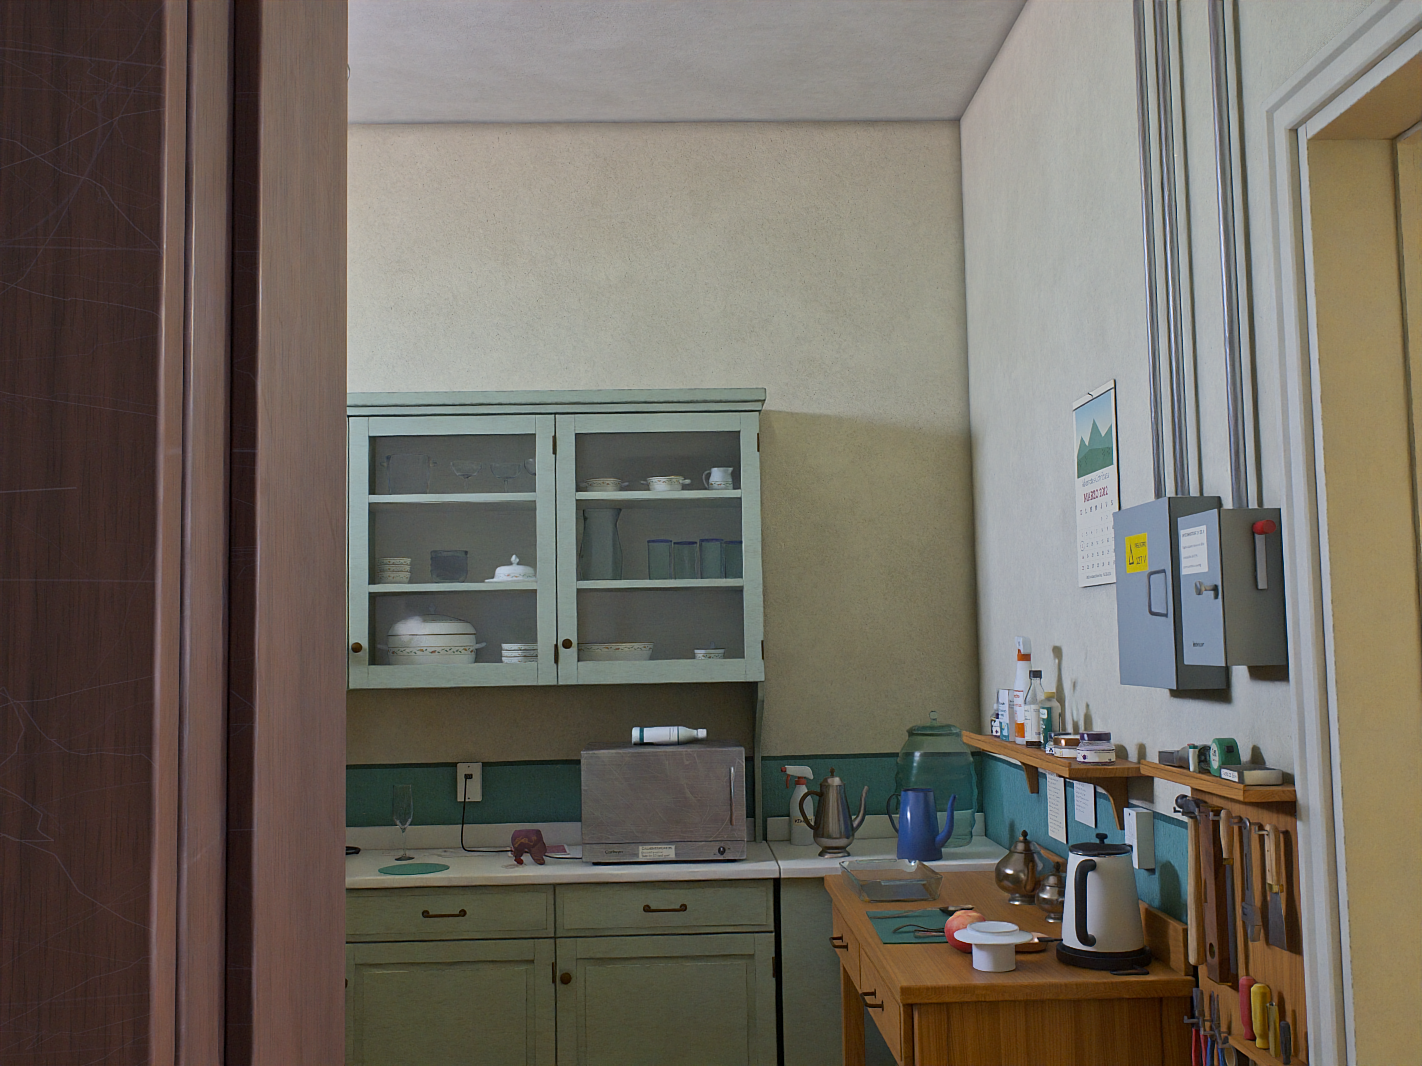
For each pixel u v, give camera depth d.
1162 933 2.674
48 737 0.447
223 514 0.549
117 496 0.457
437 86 4.143
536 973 3.737
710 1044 3.740
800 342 4.418
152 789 0.452
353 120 4.398
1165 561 2.448
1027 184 3.682
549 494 4.012
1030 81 3.637
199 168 0.526
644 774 3.855
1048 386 3.512
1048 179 3.483
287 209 0.650
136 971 0.446
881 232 4.456
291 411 0.651
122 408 0.459
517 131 4.444
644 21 3.735
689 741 4.021
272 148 0.584
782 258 4.438
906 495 4.390
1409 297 2.061
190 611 0.509
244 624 0.552
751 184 4.455
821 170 4.466
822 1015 3.753
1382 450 2.053
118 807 0.449
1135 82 2.837
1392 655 2.029
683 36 3.832
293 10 0.666
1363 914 1.998
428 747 4.279
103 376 0.459
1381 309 2.071
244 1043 0.539
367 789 4.263
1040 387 3.587
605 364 4.393
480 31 3.778
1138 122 2.704
